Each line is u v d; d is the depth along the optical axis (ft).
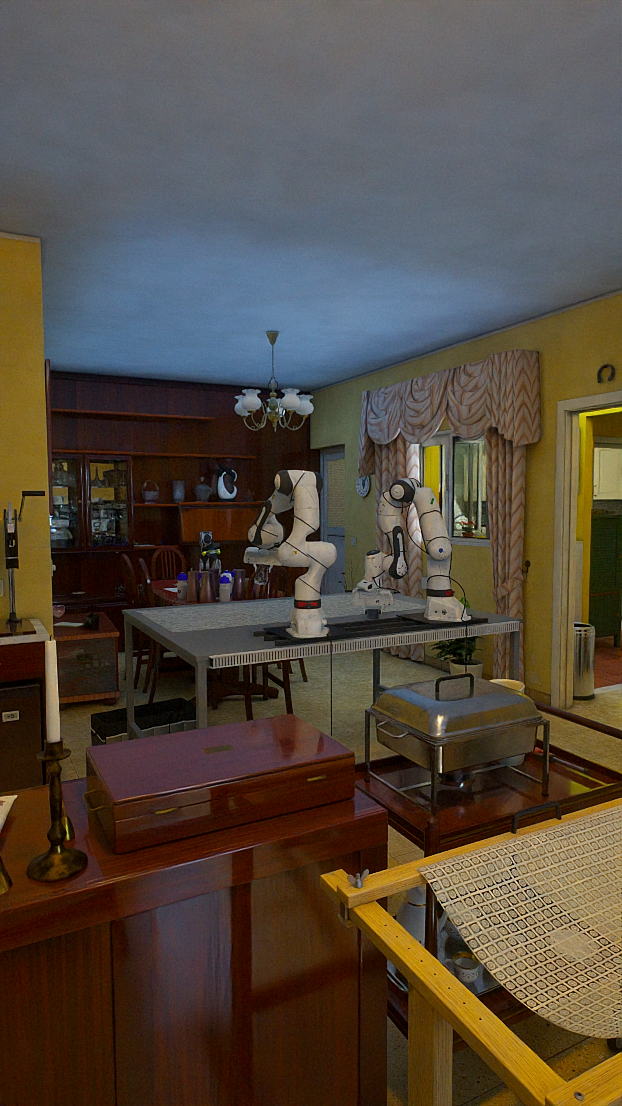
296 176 8.664
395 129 7.588
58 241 10.753
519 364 14.929
